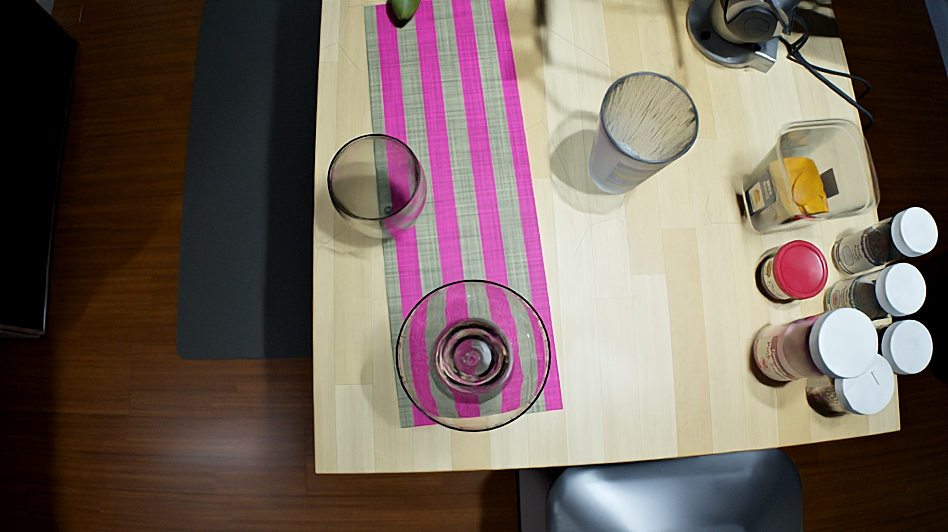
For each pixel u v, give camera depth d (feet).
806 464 4.995
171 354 5.063
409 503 4.891
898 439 5.040
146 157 5.376
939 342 4.792
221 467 4.903
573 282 2.182
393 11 2.353
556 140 2.276
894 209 5.438
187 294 5.100
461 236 2.195
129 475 4.863
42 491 4.802
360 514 4.866
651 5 2.393
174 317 5.120
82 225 5.249
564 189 2.242
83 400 4.966
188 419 4.967
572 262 2.195
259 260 5.166
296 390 5.036
